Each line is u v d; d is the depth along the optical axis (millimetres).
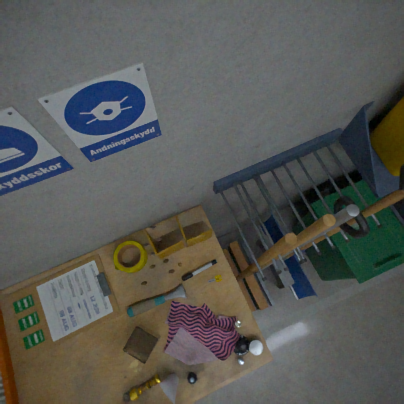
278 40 550
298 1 491
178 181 917
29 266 1035
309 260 2044
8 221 716
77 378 1046
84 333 1083
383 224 1582
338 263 1658
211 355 1040
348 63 729
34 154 541
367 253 1542
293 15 513
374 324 1937
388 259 1534
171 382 956
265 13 482
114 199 842
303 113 866
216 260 1137
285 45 570
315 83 744
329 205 1611
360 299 1977
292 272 1939
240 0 442
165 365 1054
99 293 1115
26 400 1031
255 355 1062
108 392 1034
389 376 1860
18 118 458
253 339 1048
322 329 1927
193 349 1058
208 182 1035
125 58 444
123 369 1052
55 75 423
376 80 882
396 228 1577
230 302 1109
